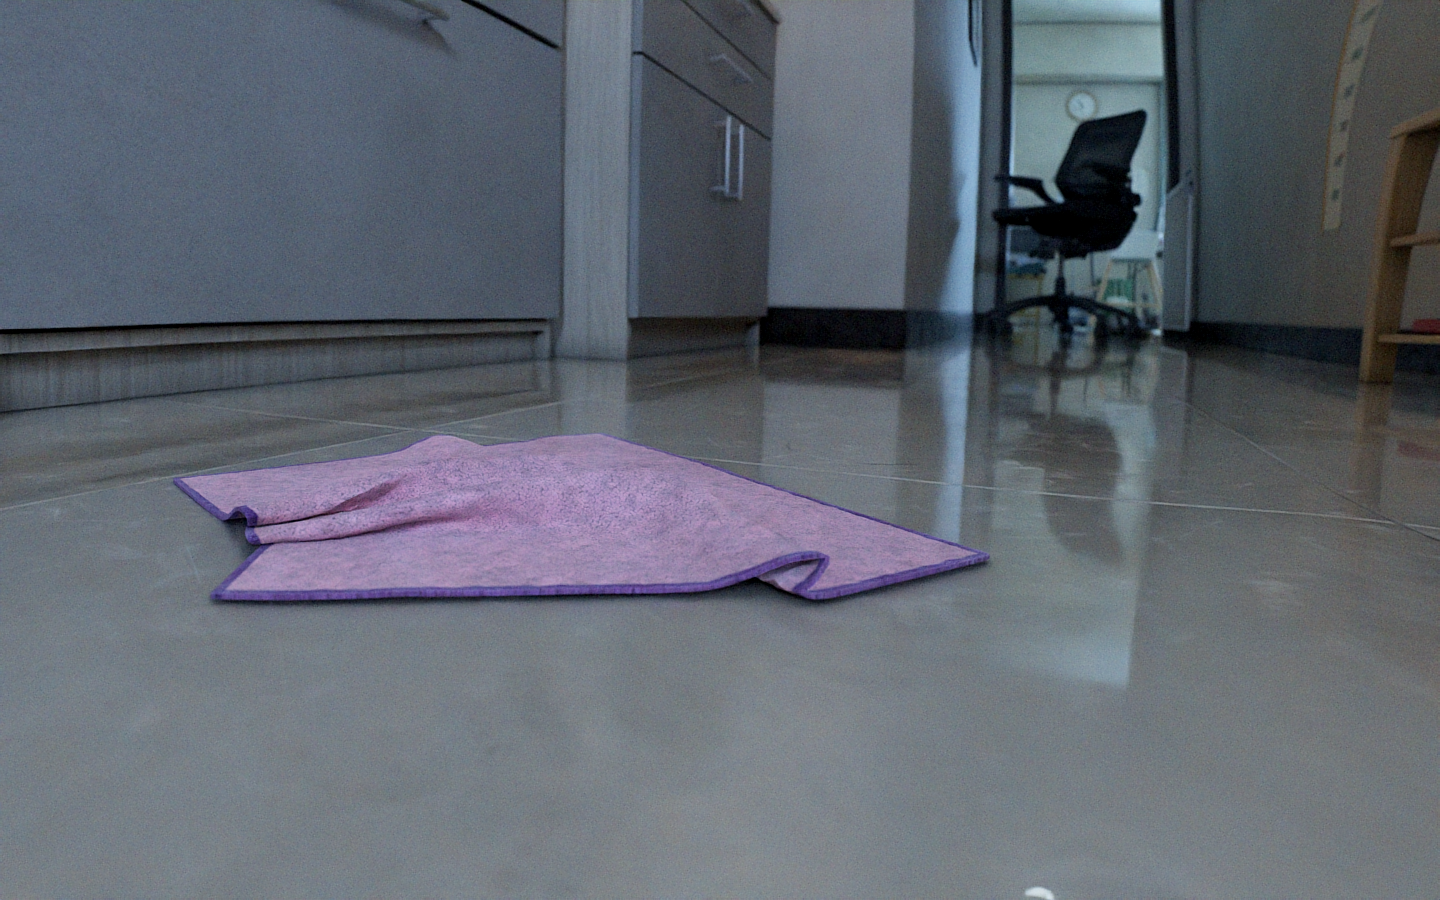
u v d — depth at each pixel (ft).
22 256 1.915
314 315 2.897
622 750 0.568
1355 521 1.200
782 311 6.914
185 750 0.518
